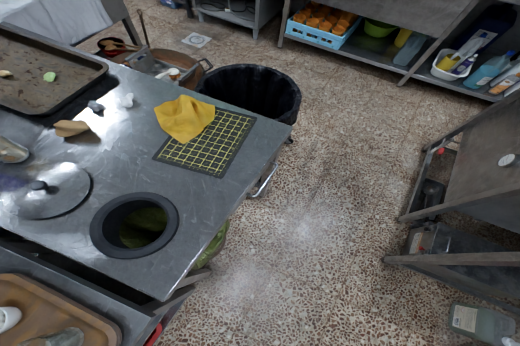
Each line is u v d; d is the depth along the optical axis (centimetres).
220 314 128.2
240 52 227.6
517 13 199.8
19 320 50.5
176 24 239.4
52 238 60.4
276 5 229.8
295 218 156.0
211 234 63.8
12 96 79.1
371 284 141.0
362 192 168.5
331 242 150.6
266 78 131.5
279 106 135.3
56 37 117.2
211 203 67.8
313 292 136.6
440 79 204.3
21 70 84.5
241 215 154.2
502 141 117.4
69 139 73.7
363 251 149.5
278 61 225.8
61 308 50.8
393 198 168.2
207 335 123.5
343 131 192.5
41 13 108.0
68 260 91.6
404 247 152.7
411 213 146.9
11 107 72.8
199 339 122.5
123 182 68.6
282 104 131.8
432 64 200.0
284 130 81.7
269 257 143.6
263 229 151.1
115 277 57.4
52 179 65.8
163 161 72.4
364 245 151.3
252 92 140.6
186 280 75.0
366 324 131.4
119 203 65.0
